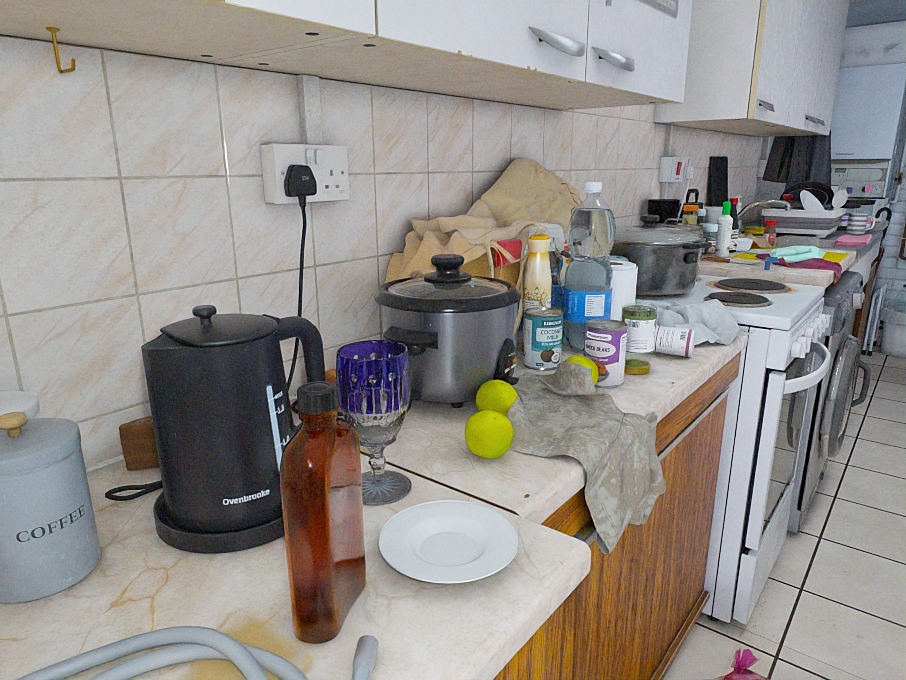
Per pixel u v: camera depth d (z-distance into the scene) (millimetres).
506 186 1370
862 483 2476
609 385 1098
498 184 1366
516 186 1383
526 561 620
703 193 2647
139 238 817
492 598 567
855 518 2232
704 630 1699
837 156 3983
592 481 851
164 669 489
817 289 1754
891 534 2134
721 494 1616
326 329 1099
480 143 1362
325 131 1026
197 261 886
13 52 678
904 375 3735
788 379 1532
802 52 2291
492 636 522
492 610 552
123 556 632
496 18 831
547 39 900
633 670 1219
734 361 1450
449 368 946
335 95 1030
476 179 1372
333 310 1105
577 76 1025
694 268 1645
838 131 3952
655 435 1023
